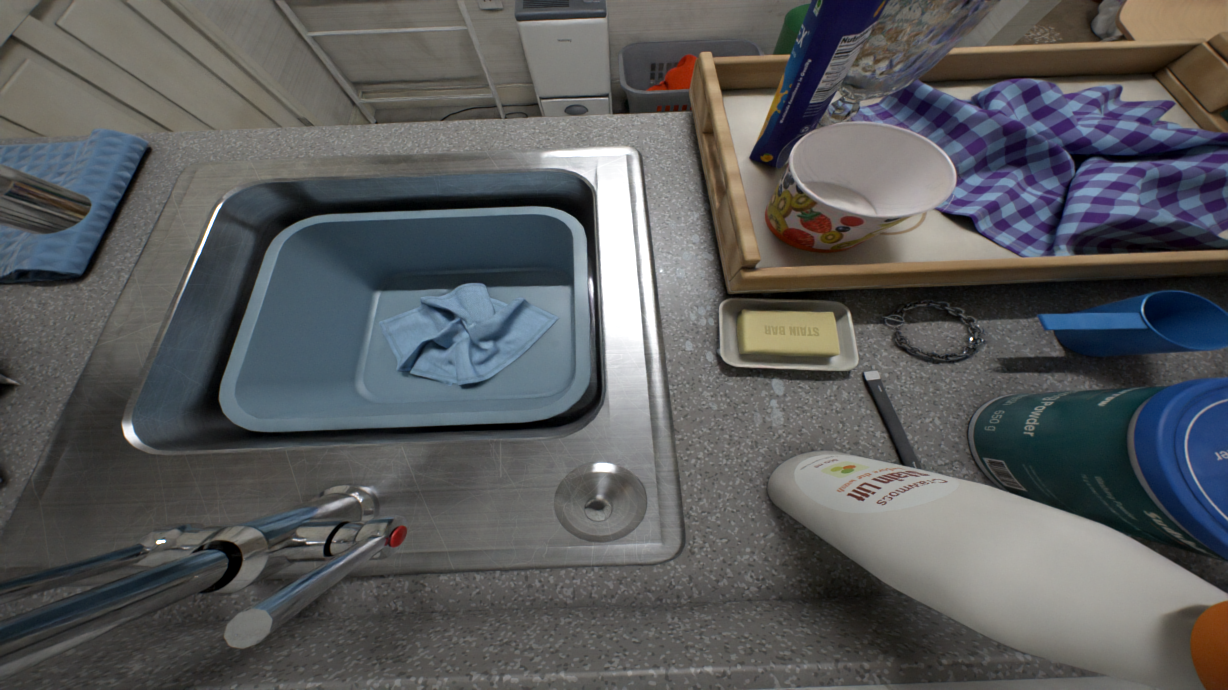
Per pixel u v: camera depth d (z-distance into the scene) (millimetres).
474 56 1431
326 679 175
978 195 303
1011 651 177
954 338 292
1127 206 259
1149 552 102
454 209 401
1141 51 335
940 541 124
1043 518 117
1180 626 81
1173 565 97
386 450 265
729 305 298
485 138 380
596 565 236
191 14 926
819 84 242
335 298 446
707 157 318
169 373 305
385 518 203
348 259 457
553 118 390
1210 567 233
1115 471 180
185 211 348
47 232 126
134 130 814
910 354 288
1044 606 96
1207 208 287
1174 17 1121
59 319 311
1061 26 1786
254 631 119
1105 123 298
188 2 919
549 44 1193
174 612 233
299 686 173
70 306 315
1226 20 1114
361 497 247
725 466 259
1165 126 328
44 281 325
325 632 213
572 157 366
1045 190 308
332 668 183
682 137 377
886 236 295
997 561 109
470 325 454
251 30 1099
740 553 240
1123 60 344
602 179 355
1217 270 271
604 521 239
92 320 310
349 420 319
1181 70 341
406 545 242
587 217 423
